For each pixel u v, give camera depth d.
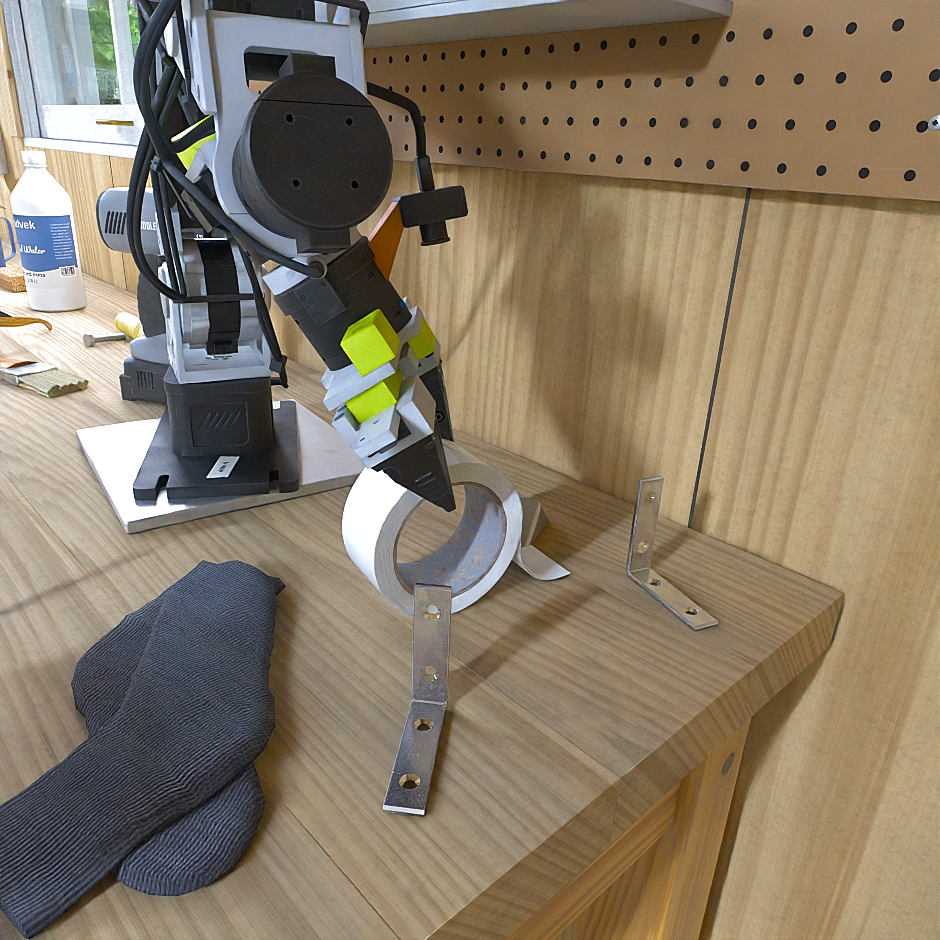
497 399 0.760
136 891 0.301
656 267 0.592
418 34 0.627
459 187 0.404
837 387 0.512
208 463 0.641
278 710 0.400
